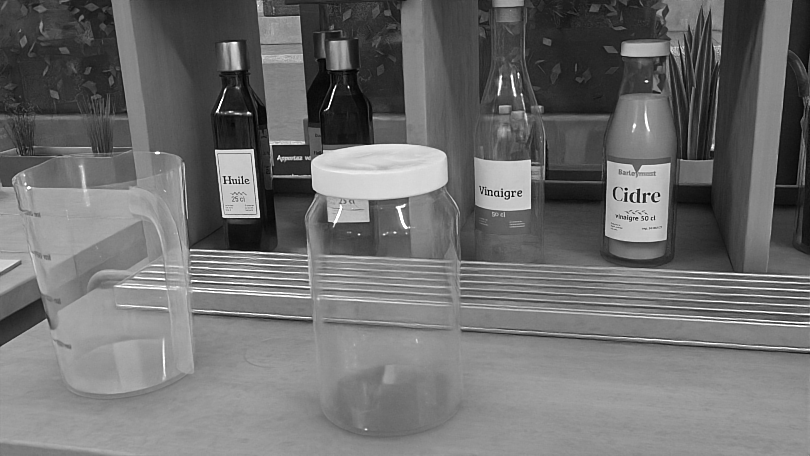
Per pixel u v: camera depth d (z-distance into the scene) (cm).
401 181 46.5
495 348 62.1
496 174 75.0
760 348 59.8
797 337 58.9
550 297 65.6
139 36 78.1
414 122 73.1
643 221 75.3
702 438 49.2
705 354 59.7
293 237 90.8
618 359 59.5
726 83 85.2
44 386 59.3
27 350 65.3
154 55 80.7
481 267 72.9
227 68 79.7
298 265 75.4
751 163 67.3
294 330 66.8
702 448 48.2
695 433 49.8
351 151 52.3
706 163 201.5
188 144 87.6
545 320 63.2
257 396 56.5
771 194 67.5
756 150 66.8
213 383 58.6
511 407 53.6
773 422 50.6
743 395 53.8
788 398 53.2
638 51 72.5
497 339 63.6
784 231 85.6
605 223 77.9
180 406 55.6
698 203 96.8
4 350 65.5
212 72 92.2
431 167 47.5
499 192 75.4
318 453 49.4
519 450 48.8
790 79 209.1
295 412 54.2
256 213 83.0
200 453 50.0
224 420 53.6
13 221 109.5
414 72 71.8
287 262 76.3
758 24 66.0
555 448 48.8
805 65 207.3
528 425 51.4
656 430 50.3
